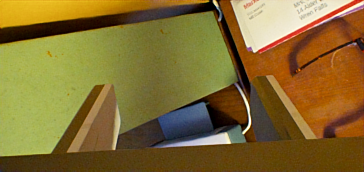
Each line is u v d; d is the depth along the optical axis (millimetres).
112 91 130
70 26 545
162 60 579
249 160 65
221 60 688
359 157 65
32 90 419
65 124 436
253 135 730
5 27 443
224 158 66
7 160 68
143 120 521
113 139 127
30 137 404
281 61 587
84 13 509
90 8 497
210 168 64
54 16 473
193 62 630
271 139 102
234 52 717
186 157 67
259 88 121
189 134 837
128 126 500
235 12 623
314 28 530
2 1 367
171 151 68
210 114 806
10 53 412
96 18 556
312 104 569
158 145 888
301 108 586
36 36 528
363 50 448
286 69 585
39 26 489
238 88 716
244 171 63
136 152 69
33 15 440
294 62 570
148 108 533
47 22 485
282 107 105
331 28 511
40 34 526
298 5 529
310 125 582
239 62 721
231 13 633
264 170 63
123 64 522
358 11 478
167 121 886
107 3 504
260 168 63
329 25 512
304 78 566
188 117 822
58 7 446
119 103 499
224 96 758
